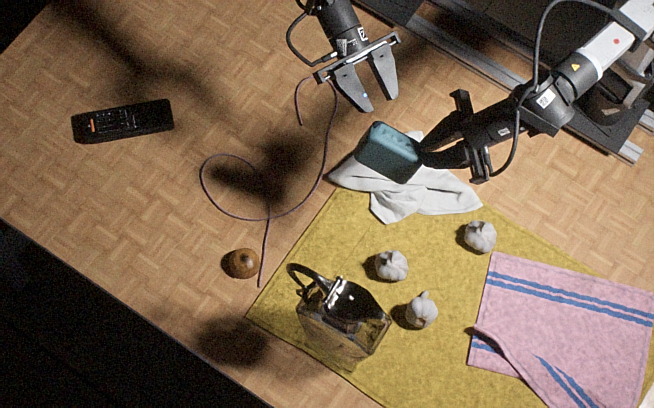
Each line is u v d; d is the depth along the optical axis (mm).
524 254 2115
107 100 2220
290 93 2235
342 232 2123
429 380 2021
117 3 2303
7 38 3162
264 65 2257
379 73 1862
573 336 2053
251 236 2120
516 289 2084
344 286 1835
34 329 1001
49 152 2175
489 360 2028
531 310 2070
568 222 2146
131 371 2816
